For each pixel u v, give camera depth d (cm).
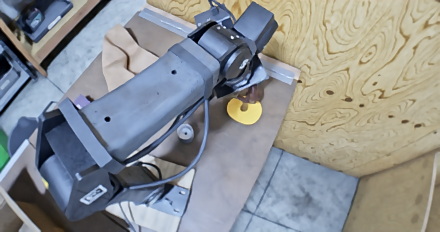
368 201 94.2
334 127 91.4
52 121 20.1
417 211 55.8
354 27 55.9
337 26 58.5
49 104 67.1
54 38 169.1
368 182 106.3
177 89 26.1
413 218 55.3
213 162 57.5
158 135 62.2
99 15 214.3
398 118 68.0
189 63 28.3
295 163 133.5
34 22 165.2
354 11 53.1
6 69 158.7
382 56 56.5
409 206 62.3
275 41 74.1
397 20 47.9
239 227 108.2
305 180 125.4
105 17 212.8
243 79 42.7
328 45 64.2
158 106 24.3
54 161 20.8
